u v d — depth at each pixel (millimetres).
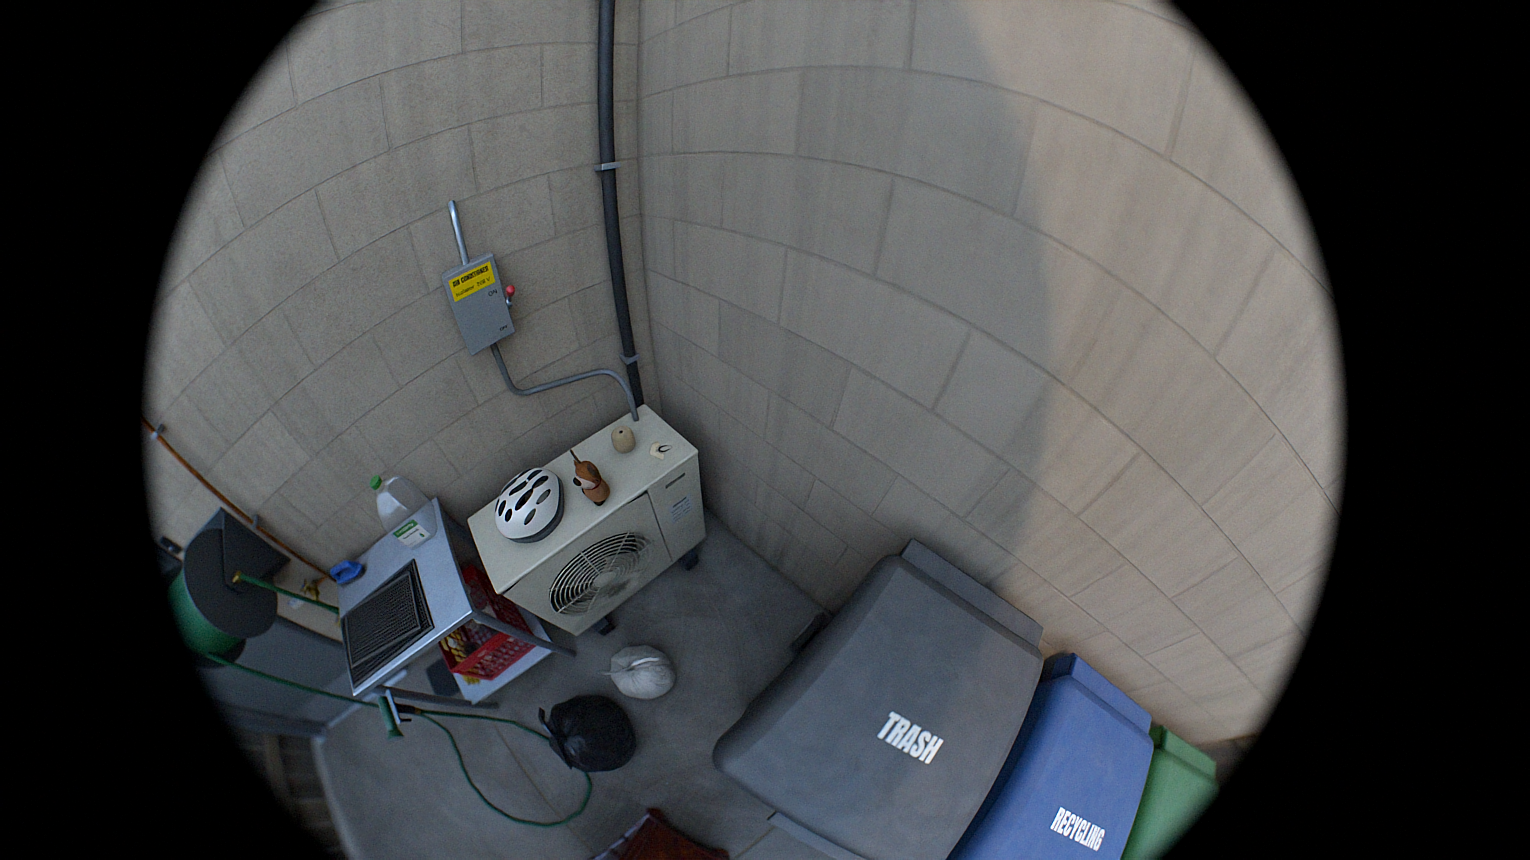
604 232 883
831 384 778
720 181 661
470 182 486
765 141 525
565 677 1089
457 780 519
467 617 580
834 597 1322
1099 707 276
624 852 358
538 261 778
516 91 402
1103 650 399
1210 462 165
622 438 1042
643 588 1471
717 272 844
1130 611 331
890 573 622
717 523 1757
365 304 418
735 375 1025
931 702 413
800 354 799
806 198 556
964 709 387
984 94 225
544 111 495
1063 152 201
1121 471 326
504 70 337
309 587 360
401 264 457
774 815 294
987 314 437
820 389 811
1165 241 145
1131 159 127
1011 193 299
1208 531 169
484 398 858
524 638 830
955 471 631
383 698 344
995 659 450
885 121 359
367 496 585
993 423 518
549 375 1022
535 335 905
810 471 1003
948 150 326
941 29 185
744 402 1064
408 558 628
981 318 449
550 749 811
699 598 1461
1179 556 226
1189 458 202
